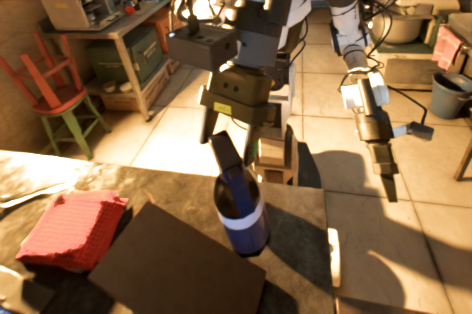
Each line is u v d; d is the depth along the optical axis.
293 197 0.602
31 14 1.744
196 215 0.583
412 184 1.497
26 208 0.629
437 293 1.082
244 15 0.333
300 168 1.464
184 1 0.273
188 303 0.415
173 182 0.660
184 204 0.608
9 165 0.748
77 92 1.759
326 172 1.605
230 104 0.343
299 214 0.568
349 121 1.960
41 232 0.540
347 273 1.163
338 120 1.978
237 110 0.336
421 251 1.214
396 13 2.226
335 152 1.728
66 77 2.010
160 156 1.810
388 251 1.224
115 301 0.463
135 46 1.997
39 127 1.804
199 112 2.178
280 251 0.510
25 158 0.766
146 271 0.439
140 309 0.398
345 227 1.328
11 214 0.619
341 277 1.153
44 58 1.730
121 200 0.615
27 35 1.720
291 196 0.605
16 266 0.523
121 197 0.635
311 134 1.878
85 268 0.497
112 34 1.706
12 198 0.651
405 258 1.195
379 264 1.183
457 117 1.912
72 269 0.502
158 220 0.510
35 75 1.476
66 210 0.577
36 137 1.784
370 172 1.583
